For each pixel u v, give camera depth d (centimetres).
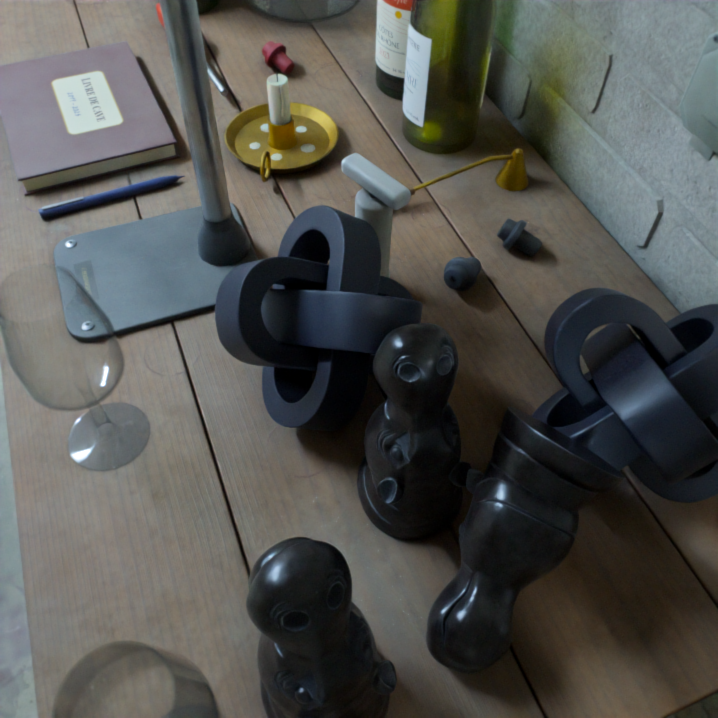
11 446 50.8
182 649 42.5
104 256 62.1
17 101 74.0
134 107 73.8
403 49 74.1
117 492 48.8
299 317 46.7
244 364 55.9
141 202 67.6
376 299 44.1
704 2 50.9
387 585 45.2
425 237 65.5
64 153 68.8
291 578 29.9
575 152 69.7
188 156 72.1
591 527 48.0
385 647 42.8
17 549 138.9
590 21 62.8
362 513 48.2
